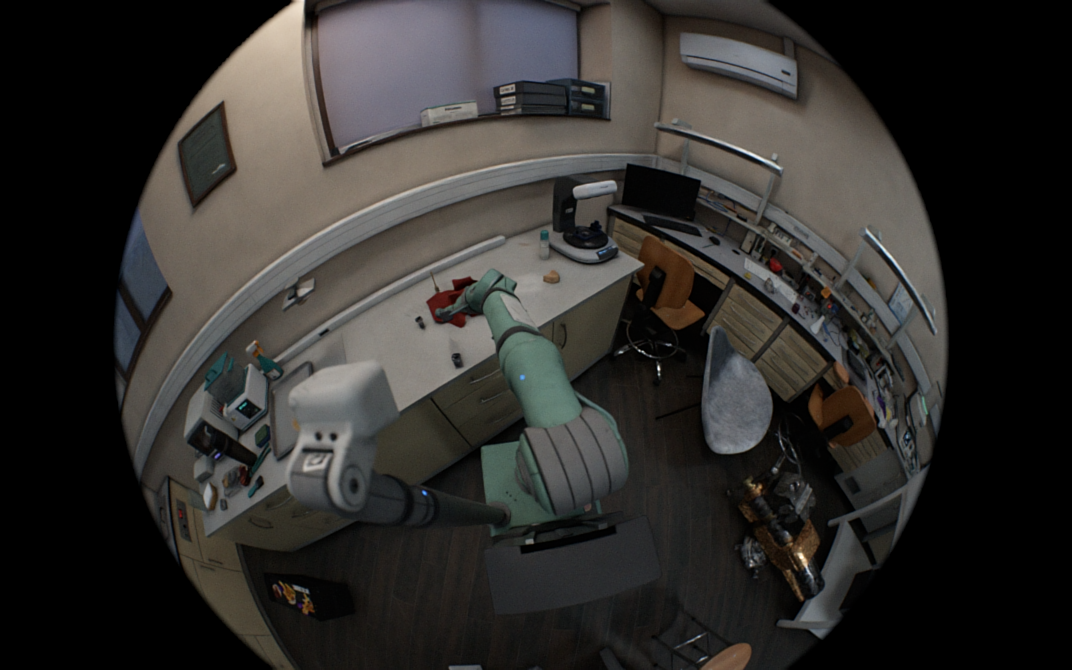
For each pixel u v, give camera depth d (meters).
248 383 0.581
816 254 0.857
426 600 0.782
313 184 0.565
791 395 1.066
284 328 0.782
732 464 1.185
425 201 0.882
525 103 0.802
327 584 0.689
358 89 0.506
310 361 0.804
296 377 0.768
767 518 0.704
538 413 0.252
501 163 1.019
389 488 0.158
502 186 1.055
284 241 0.604
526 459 0.220
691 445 1.321
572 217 1.240
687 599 0.689
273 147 0.349
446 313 0.519
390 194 0.810
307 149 0.459
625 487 1.210
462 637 0.640
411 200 0.841
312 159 0.499
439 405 0.847
